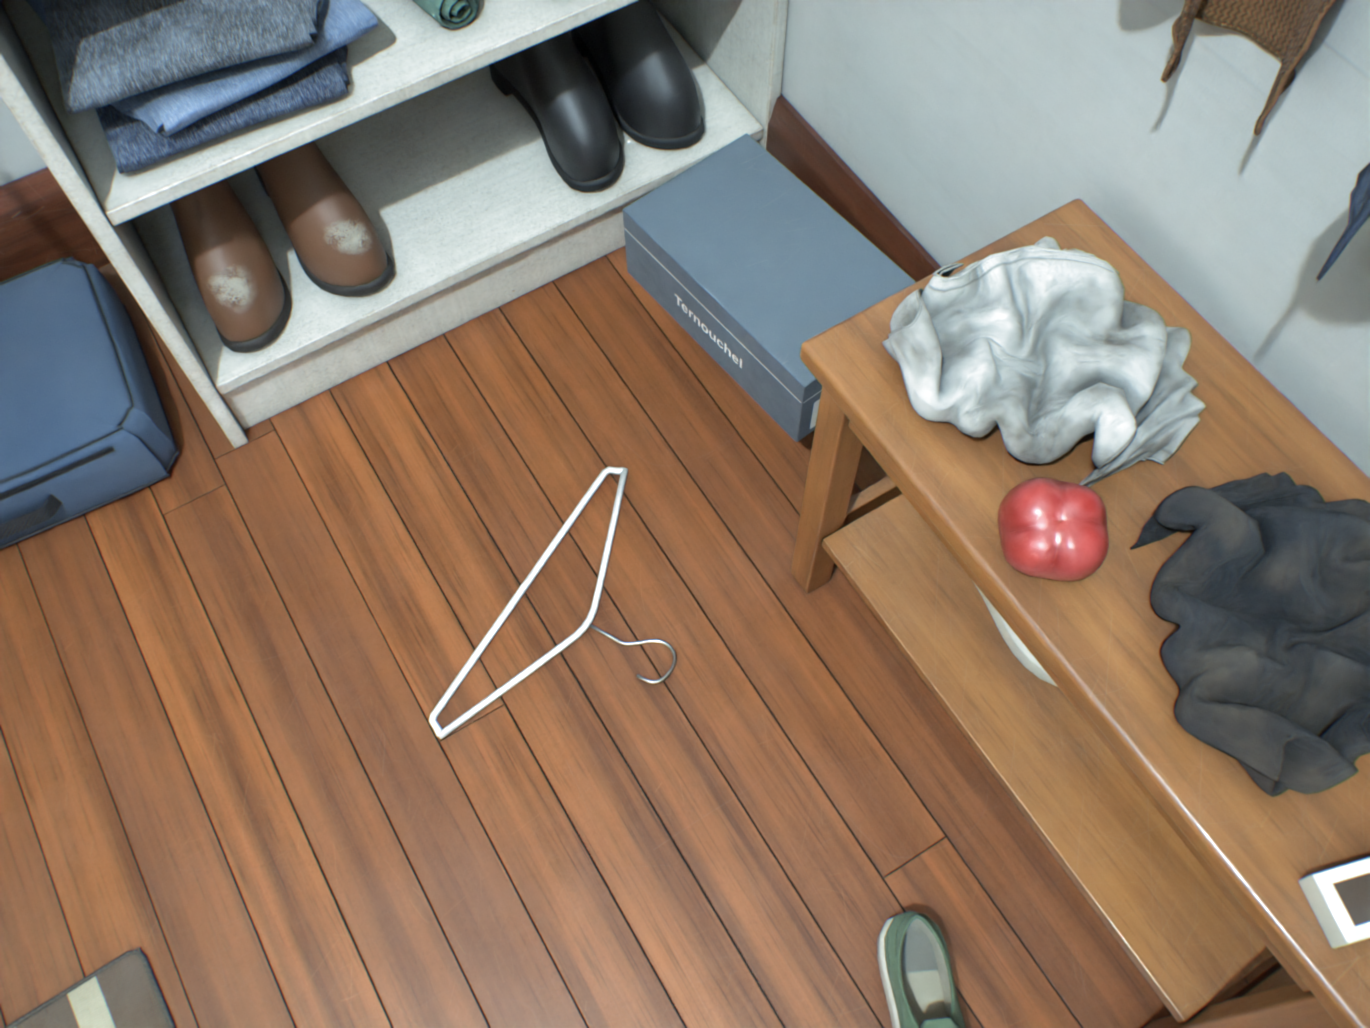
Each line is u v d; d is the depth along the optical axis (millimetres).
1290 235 927
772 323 1293
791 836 1257
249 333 1399
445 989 1194
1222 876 809
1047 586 899
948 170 1294
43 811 1291
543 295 1609
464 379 1547
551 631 1375
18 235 1546
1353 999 757
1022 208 1210
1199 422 964
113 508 1468
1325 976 764
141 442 1416
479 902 1233
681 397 1524
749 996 1184
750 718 1320
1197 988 1042
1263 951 1055
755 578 1401
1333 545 856
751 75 1546
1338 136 848
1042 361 967
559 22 1259
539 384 1540
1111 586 898
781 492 1455
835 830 1259
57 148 1058
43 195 1526
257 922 1230
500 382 1543
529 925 1221
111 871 1258
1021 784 1131
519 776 1295
